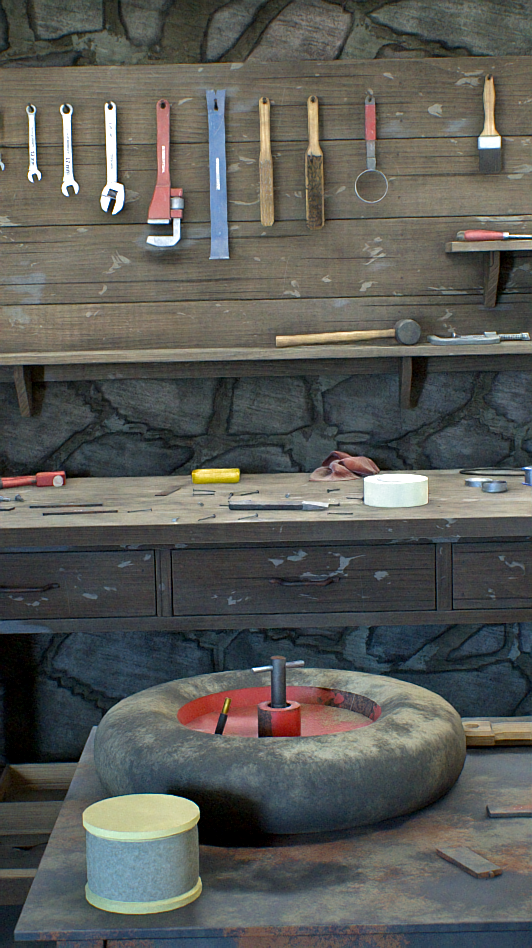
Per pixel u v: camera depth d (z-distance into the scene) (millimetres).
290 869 1438
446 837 1509
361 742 1526
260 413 3839
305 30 3728
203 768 1498
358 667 3925
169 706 1677
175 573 3175
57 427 3840
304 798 1480
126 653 3913
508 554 3169
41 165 3739
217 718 1721
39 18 3735
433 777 1547
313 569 3173
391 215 3753
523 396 3830
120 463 3853
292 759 1493
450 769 1575
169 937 1317
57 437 3845
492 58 3708
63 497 3510
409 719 1592
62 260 3766
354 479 3685
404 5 3724
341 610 3184
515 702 3936
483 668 3925
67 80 3715
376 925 1316
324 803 1484
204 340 3789
